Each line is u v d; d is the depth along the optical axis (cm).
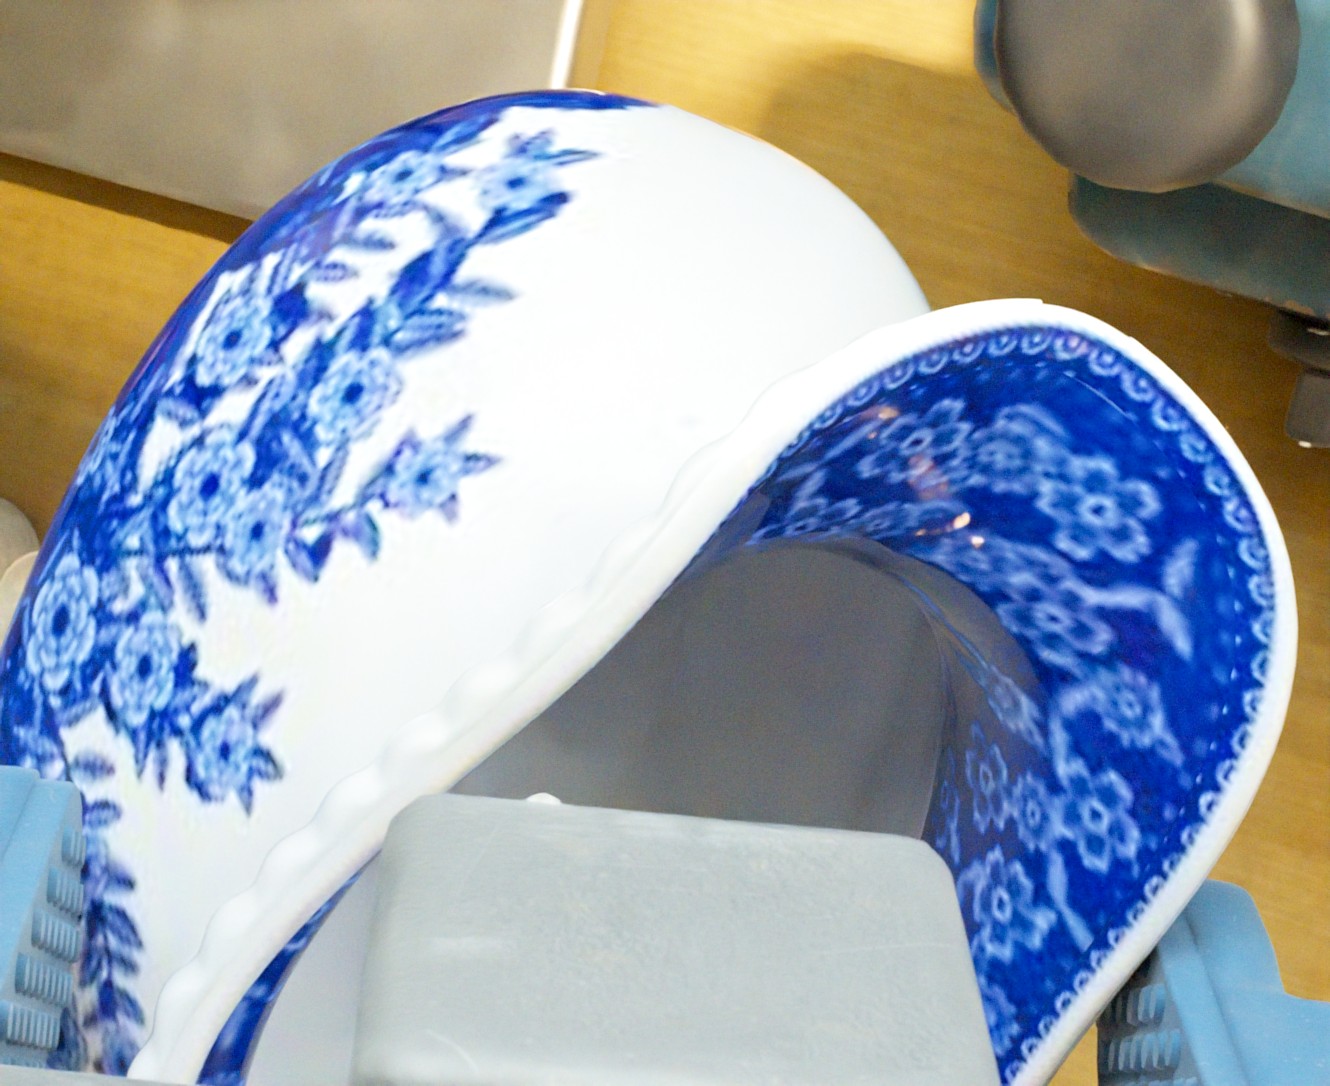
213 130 71.0
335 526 29.2
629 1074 17.4
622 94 32.3
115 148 72.1
